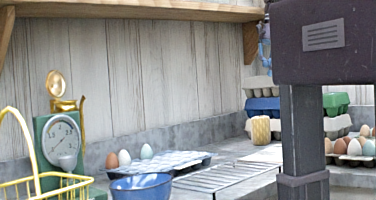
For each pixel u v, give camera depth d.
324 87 1.932
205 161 1.419
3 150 1.176
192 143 1.783
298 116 1.070
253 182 1.173
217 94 1.932
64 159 1.022
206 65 1.875
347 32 0.849
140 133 1.568
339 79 0.883
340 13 0.862
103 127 1.458
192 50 1.807
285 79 1.063
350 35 0.842
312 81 0.967
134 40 1.563
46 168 1.041
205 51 1.869
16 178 1.192
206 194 1.094
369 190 1.185
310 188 1.084
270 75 1.717
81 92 1.388
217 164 1.442
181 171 1.347
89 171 1.395
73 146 1.093
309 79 0.975
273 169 1.303
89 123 1.413
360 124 1.823
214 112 1.916
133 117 1.561
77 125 1.106
